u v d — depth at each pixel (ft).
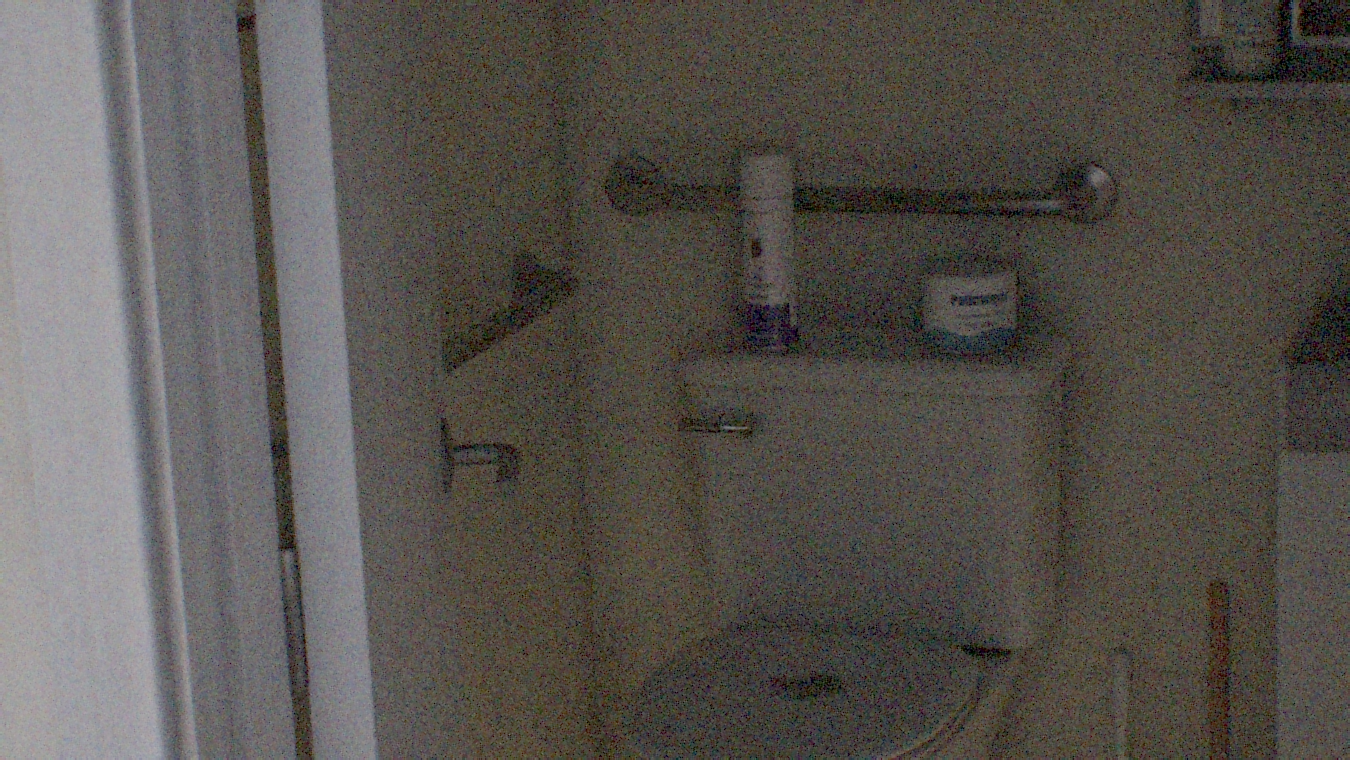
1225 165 11.962
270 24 5.874
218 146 5.719
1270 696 12.410
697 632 13.239
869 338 12.327
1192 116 11.962
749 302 12.215
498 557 12.361
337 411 6.052
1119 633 12.572
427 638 7.610
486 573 12.249
